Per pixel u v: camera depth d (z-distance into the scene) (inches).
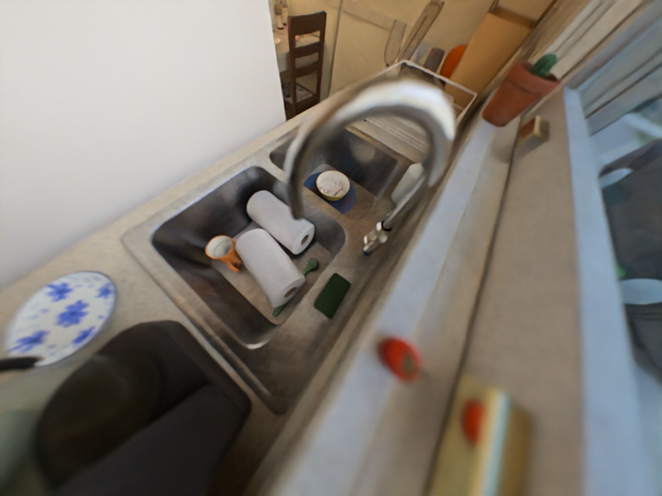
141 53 13.15
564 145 7.29
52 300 10.38
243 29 17.49
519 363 4.00
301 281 16.54
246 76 20.41
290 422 8.88
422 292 6.04
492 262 6.82
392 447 4.18
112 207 17.21
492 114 12.06
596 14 9.37
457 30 37.09
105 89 12.75
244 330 12.55
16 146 11.06
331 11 48.49
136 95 14.23
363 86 3.93
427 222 7.55
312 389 9.25
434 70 32.55
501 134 11.98
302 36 52.71
